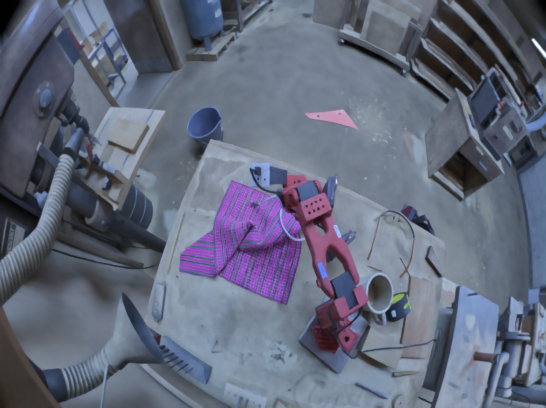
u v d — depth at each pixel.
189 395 0.369
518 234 1.424
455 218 1.470
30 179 0.161
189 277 0.501
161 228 1.432
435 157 1.461
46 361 0.106
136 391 0.281
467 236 1.420
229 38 1.985
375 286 0.480
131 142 0.455
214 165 0.588
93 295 0.472
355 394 0.420
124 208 1.088
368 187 1.526
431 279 0.496
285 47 2.047
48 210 0.184
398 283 0.497
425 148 1.673
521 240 1.395
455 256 1.369
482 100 0.764
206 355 0.449
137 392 0.280
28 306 0.125
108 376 0.166
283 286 0.496
